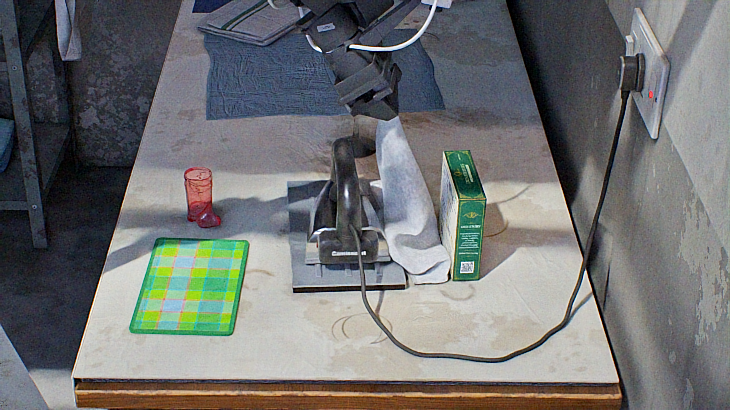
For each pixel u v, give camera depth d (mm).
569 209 1913
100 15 3185
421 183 1619
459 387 1461
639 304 1471
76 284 2939
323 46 1520
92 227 3155
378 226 1609
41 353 2713
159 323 1517
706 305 1210
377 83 1505
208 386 1450
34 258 3028
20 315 2829
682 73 1303
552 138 2070
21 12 2969
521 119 2024
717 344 1174
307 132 1964
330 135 1957
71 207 3235
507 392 1456
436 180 1845
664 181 1368
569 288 1613
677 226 1314
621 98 1459
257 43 2229
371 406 1457
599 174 1701
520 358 1485
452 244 1607
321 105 2045
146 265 1631
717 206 1179
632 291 1506
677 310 1310
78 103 3321
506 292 1601
